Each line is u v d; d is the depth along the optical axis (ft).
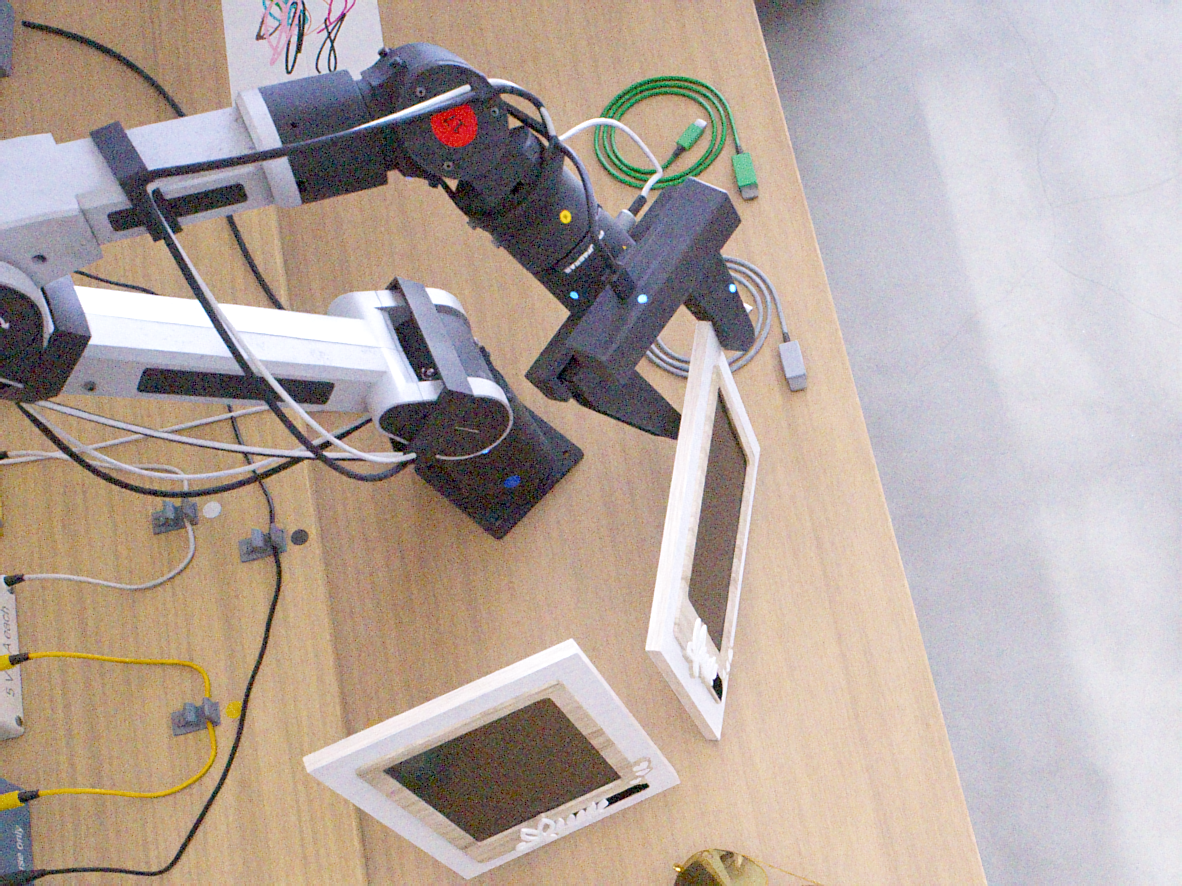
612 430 3.749
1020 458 6.816
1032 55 7.463
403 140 2.672
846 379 3.759
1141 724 6.419
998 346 6.991
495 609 3.621
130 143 2.549
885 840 3.407
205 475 3.198
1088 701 6.461
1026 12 7.541
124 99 4.124
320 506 3.726
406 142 2.675
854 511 3.651
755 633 3.570
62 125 4.108
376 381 3.152
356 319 3.191
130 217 2.579
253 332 3.002
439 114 2.674
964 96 7.411
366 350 3.158
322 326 3.122
